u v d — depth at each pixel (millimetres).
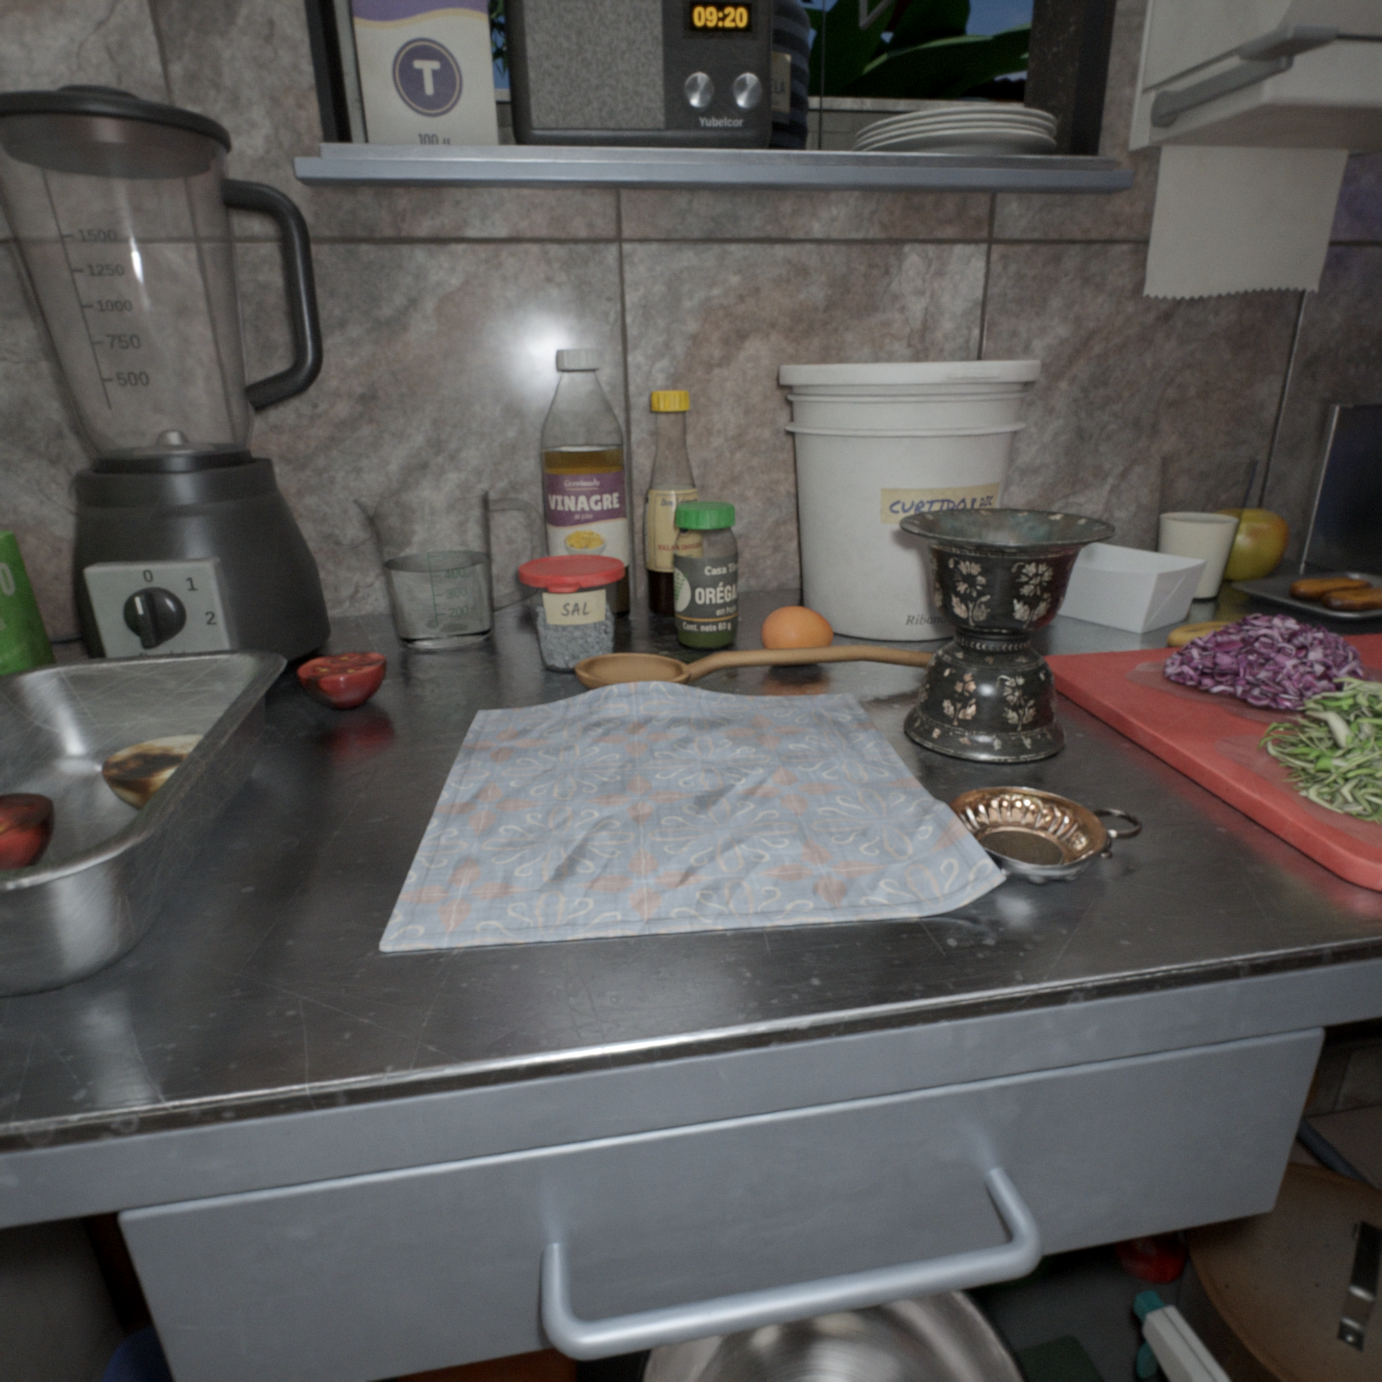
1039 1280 925
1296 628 569
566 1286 315
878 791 473
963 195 816
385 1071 292
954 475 674
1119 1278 925
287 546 671
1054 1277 927
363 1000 325
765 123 798
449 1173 309
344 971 341
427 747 544
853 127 4327
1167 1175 376
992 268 843
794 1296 309
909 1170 348
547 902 381
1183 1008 340
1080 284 862
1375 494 980
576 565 676
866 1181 346
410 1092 292
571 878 398
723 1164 329
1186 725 520
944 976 331
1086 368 892
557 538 764
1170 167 821
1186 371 911
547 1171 316
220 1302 311
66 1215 286
